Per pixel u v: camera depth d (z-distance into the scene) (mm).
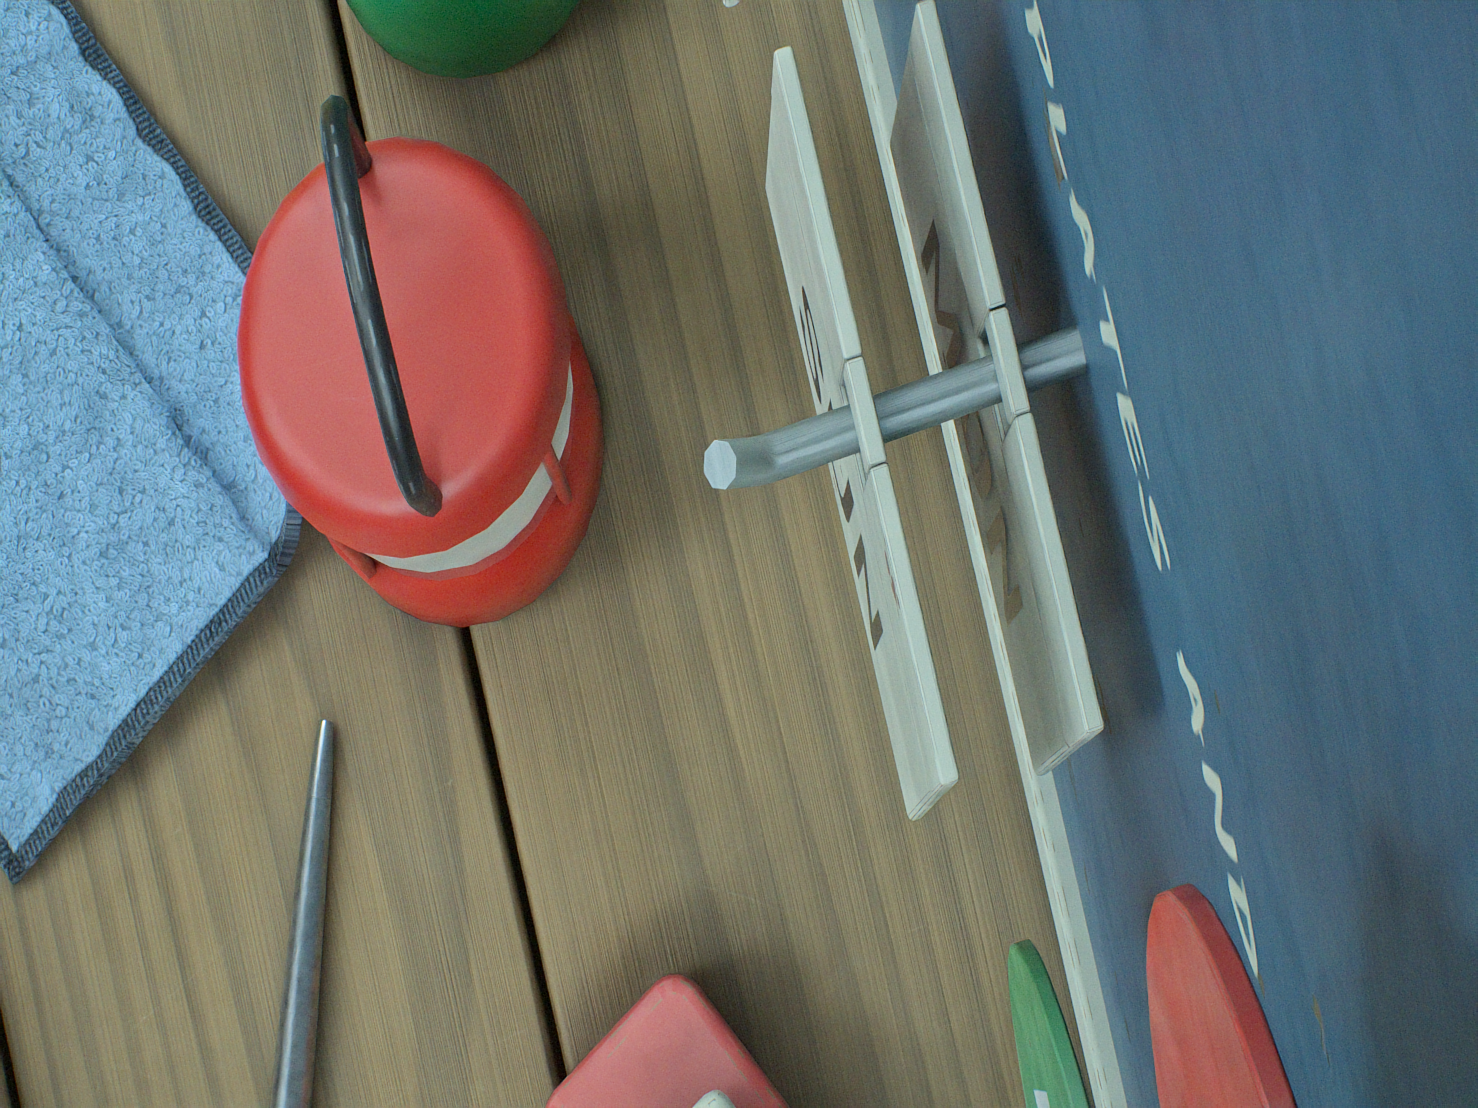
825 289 482
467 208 697
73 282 845
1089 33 411
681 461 841
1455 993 313
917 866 831
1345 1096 393
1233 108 329
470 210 697
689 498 840
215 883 834
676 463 841
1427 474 279
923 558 838
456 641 839
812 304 511
